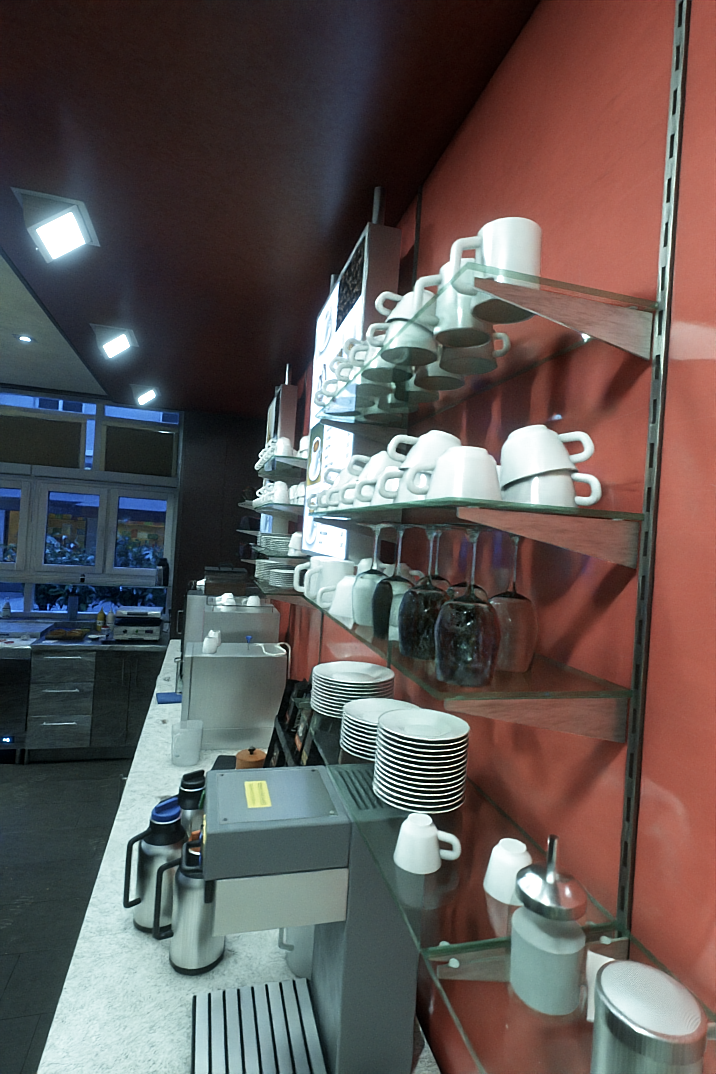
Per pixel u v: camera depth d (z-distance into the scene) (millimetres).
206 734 2356
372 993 956
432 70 1086
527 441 665
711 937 523
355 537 1397
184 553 4558
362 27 1004
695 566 567
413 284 1443
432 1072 998
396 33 1012
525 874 522
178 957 1181
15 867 2905
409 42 1028
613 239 718
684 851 557
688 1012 398
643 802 611
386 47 1042
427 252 1373
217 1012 1057
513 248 641
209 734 2359
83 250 1917
